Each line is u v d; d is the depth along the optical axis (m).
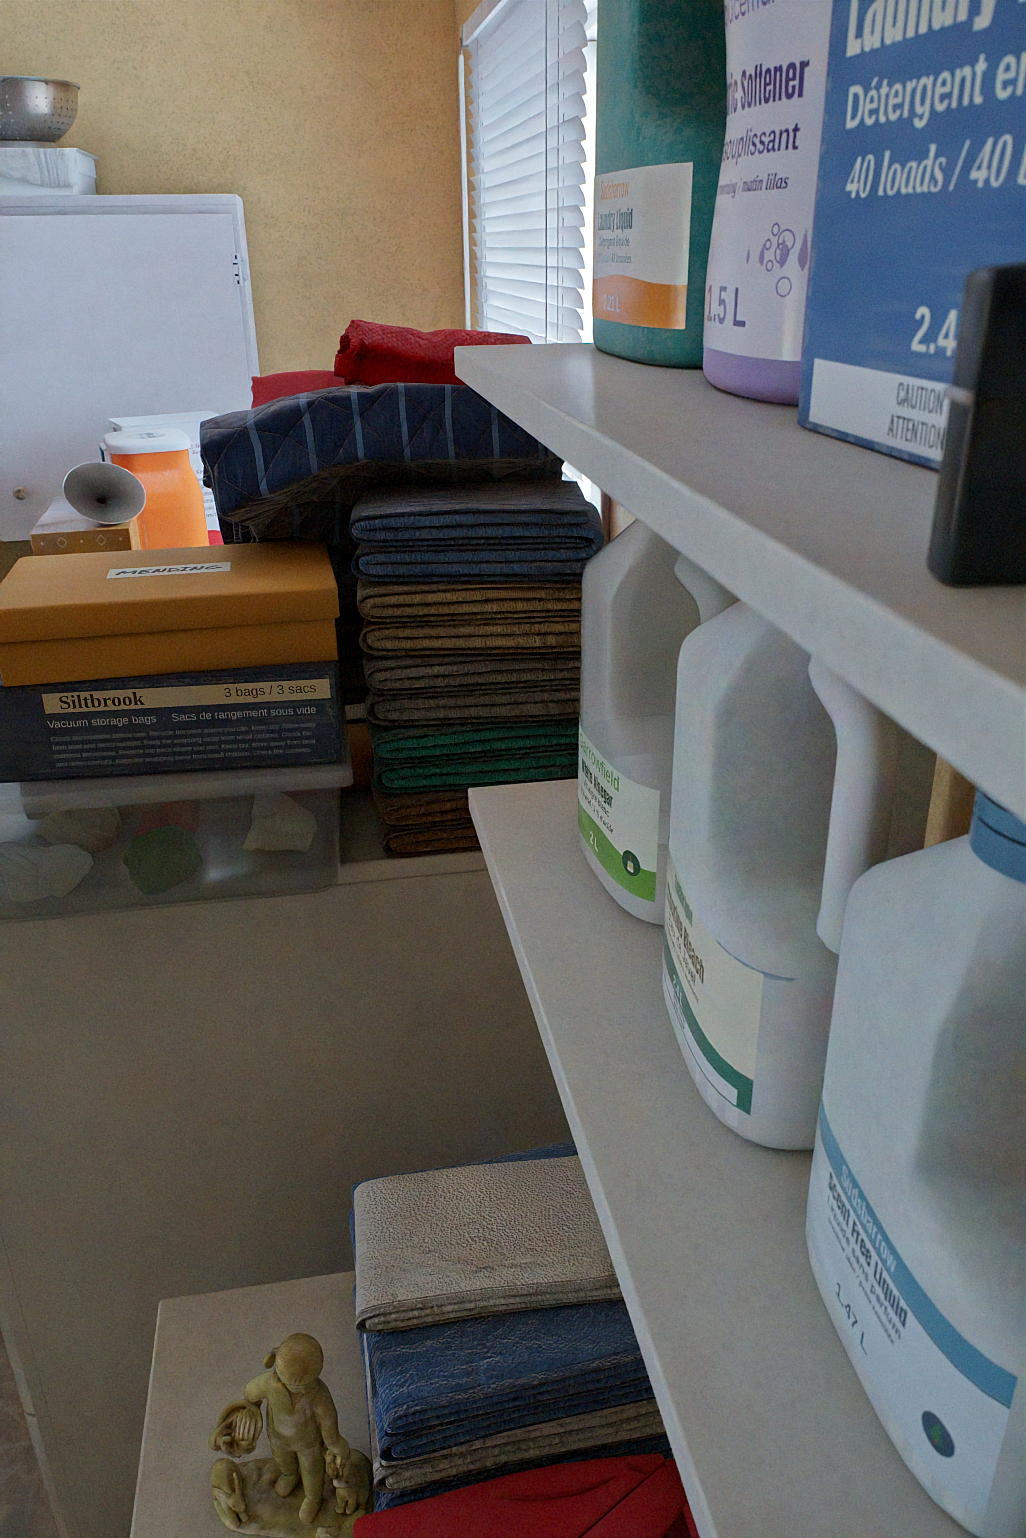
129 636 0.908
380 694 1.033
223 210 2.036
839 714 0.456
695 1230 0.487
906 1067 0.360
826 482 0.316
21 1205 1.167
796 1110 0.512
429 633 1.005
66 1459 1.323
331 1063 1.162
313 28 2.190
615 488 0.383
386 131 2.280
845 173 0.359
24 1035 1.088
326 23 2.190
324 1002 1.131
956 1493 0.365
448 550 0.984
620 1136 0.539
